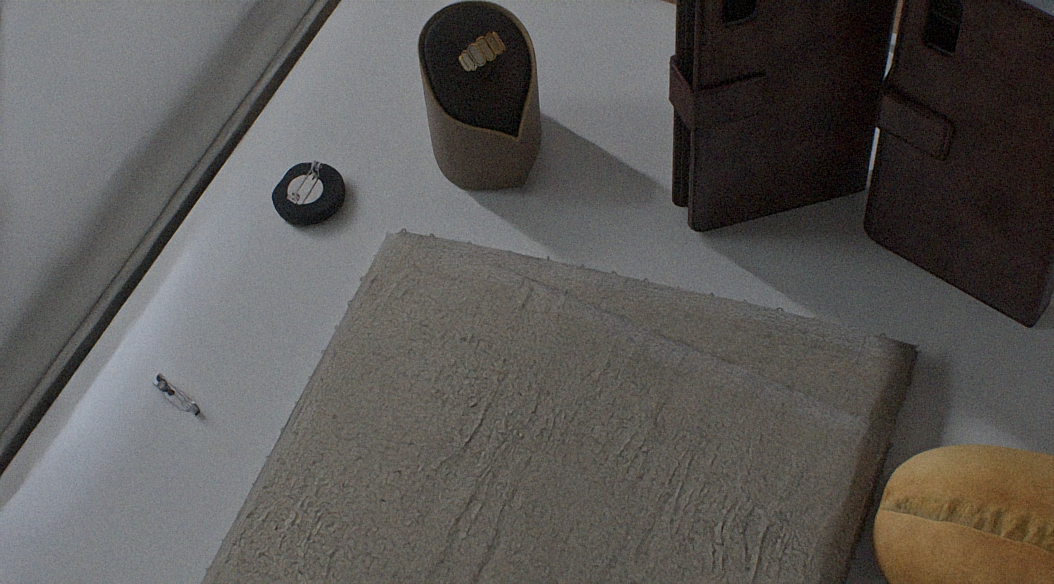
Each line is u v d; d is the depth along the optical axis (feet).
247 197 2.450
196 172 2.568
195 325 2.332
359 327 2.249
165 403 2.265
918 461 2.046
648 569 2.024
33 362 2.373
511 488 2.087
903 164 2.183
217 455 2.215
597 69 2.534
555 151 2.453
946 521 1.983
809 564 2.017
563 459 2.107
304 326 2.315
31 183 2.478
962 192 2.147
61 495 2.203
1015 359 2.228
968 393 2.204
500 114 2.326
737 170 2.271
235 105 2.632
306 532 2.080
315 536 2.074
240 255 2.391
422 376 2.185
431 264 2.287
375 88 2.540
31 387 2.377
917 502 2.002
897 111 2.110
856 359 2.192
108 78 2.578
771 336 2.211
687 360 2.176
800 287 2.306
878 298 2.290
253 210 2.435
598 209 2.393
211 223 2.431
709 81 2.109
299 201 2.402
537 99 2.378
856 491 2.064
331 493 2.106
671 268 2.333
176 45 2.613
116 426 2.253
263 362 2.288
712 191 2.293
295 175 2.431
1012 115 1.993
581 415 2.139
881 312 2.278
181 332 2.328
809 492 2.067
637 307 2.244
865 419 2.137
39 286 2.399
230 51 2.629
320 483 2.117
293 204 2.403
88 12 2.649
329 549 2.061
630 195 2.404
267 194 2.449
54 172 2.489
